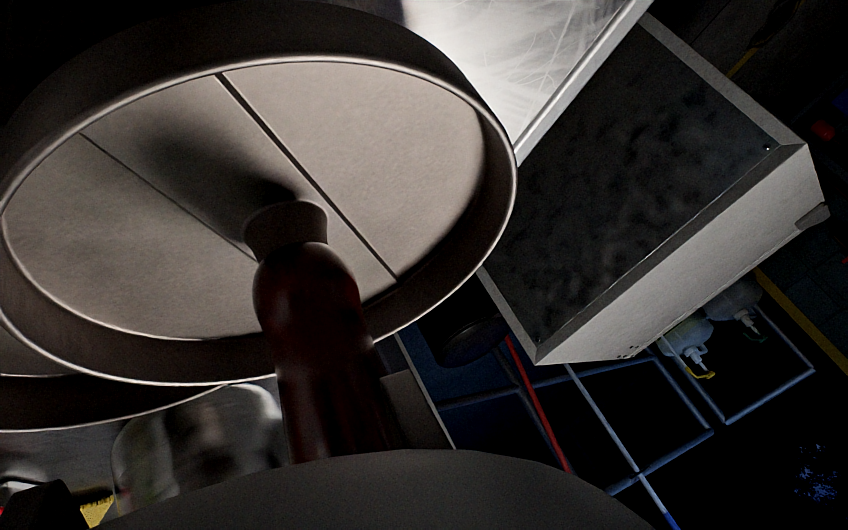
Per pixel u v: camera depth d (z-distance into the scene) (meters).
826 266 2.579
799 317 2.649
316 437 0.093
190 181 0.106
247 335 0.166
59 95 0.078
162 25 0.080
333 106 0.106
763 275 2.767
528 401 2.109
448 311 1.699
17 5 0.093
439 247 0.167
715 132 0.717
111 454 0.205
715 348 9.386
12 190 0.079
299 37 0.081
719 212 0.703
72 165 0.095
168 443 0.194
